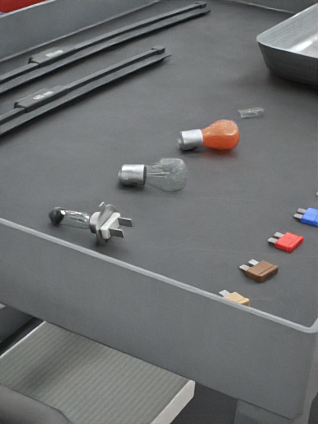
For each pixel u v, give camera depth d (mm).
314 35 1039
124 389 956
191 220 636
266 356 464
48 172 687
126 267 489
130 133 767
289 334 452
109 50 964
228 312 466
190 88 878
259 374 471
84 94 839
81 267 504
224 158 736
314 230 637
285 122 818
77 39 990
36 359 991
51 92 796
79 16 1012
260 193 683
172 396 961
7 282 537
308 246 616
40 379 959
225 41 1027
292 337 452
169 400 956
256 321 459
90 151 728
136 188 674
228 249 604
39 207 636
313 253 608
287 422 478
